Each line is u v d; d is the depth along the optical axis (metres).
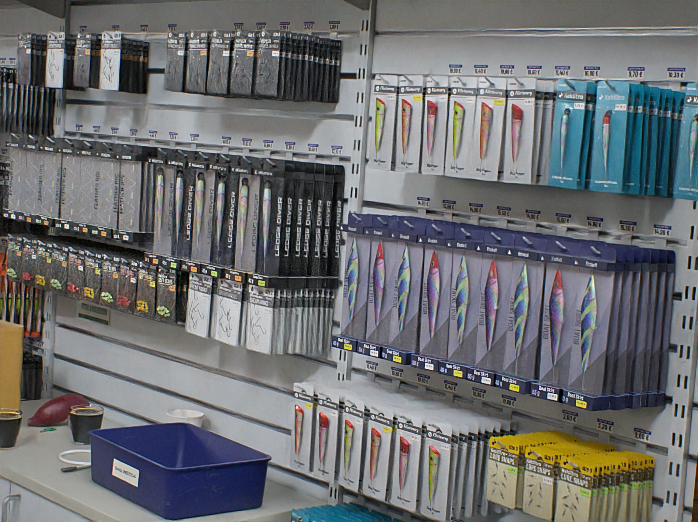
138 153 3.220
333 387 2.808
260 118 3.164
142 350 3.543
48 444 3.347
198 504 2.814
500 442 2.395
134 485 2.871
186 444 3.176
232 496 2.864
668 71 2.333
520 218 2.584
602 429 2.447
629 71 2.393
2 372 3.444
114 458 2.944
